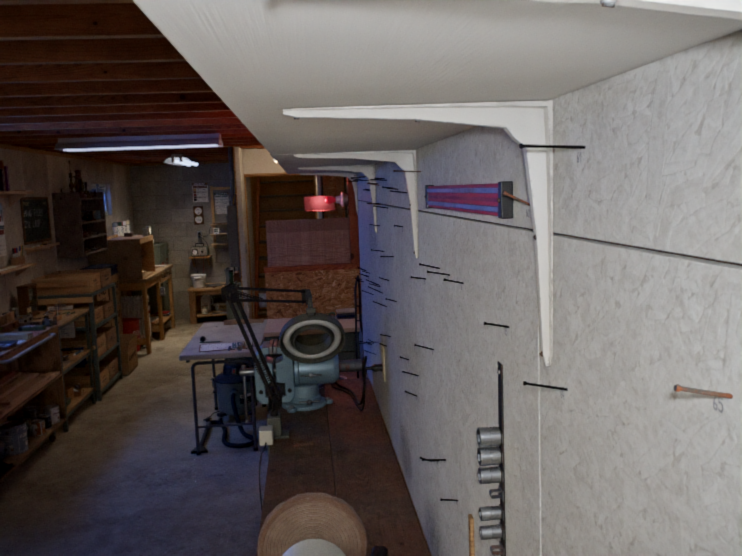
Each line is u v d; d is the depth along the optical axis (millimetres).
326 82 506
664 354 480
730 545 414
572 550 674
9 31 2107
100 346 6583
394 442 2150
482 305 976
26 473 4806
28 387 4872
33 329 5209
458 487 1205
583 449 634
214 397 6045
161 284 9921
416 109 663
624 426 547
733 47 388
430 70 471
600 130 565
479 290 989
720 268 410
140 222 10381
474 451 1070
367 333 2964
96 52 2520
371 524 1685
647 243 496
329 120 785
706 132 417
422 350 1522
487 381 969
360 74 476
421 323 1518
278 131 903
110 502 4298
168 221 10416
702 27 367
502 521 916
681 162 446
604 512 594
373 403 2631
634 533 539
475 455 1065
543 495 752
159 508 4189
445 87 556
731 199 396
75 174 7367
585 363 619
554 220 679
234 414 5434
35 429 4989
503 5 306
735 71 387
